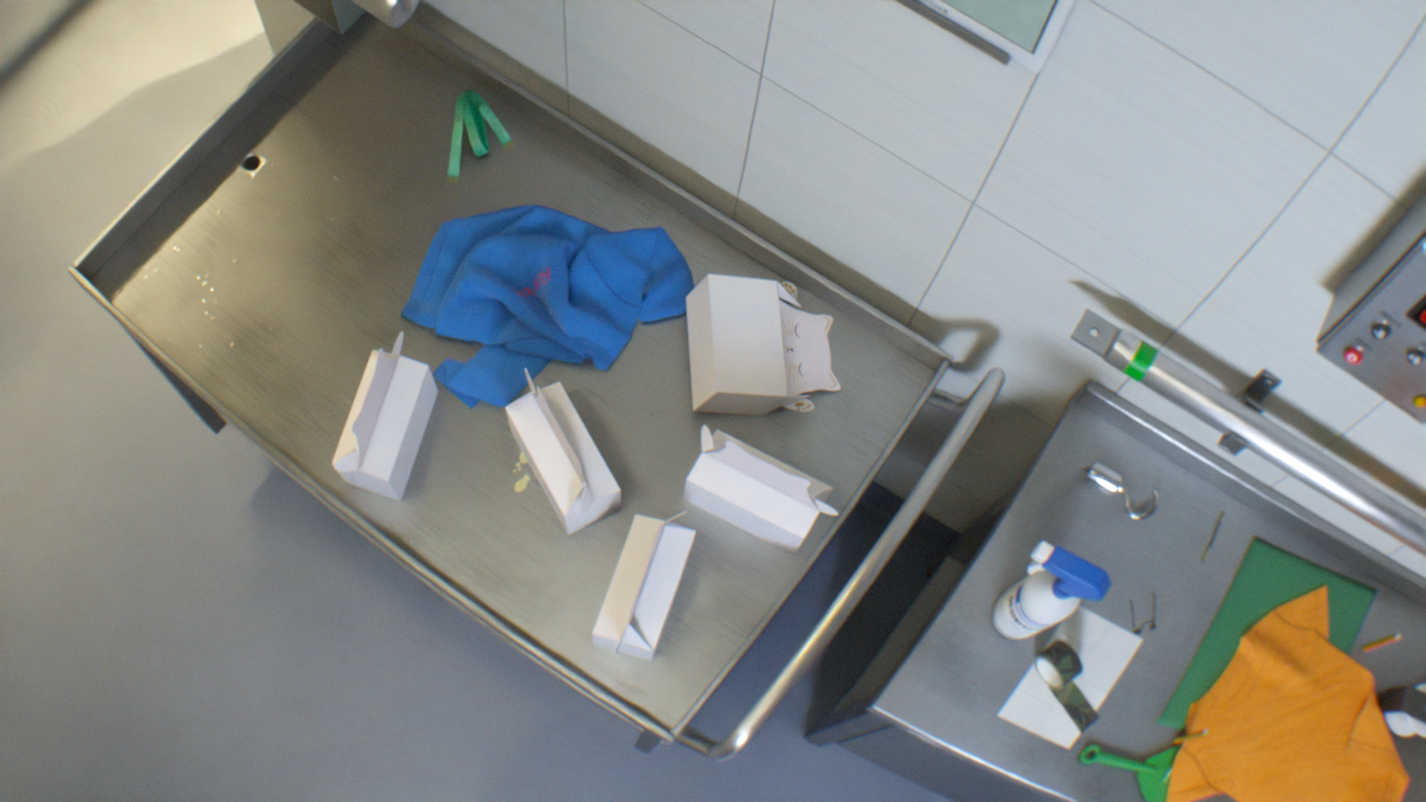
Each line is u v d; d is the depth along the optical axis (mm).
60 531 2278
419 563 1482
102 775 1963
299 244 1791
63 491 2328
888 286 1696
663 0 1561
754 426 1623
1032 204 1364
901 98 1390
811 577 2244
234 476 2365
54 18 2981
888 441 1600
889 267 1660
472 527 1556
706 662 1443
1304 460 1205
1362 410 1181
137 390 2462
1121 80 1141
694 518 1555
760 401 1586
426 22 2046
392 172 1853
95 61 2910
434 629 2199
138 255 1783
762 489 1473
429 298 1738
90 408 2435
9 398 2438
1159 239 1255
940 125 1377
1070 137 1246
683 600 1492
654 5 1582
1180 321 1322
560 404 1549
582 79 1841
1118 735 1274
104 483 2344
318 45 1982
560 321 1673
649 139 1839
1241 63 1019
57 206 2697
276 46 2610
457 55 1910
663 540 1441
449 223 1791
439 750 2057
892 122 1432
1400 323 937
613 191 1826
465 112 1876
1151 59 1096
